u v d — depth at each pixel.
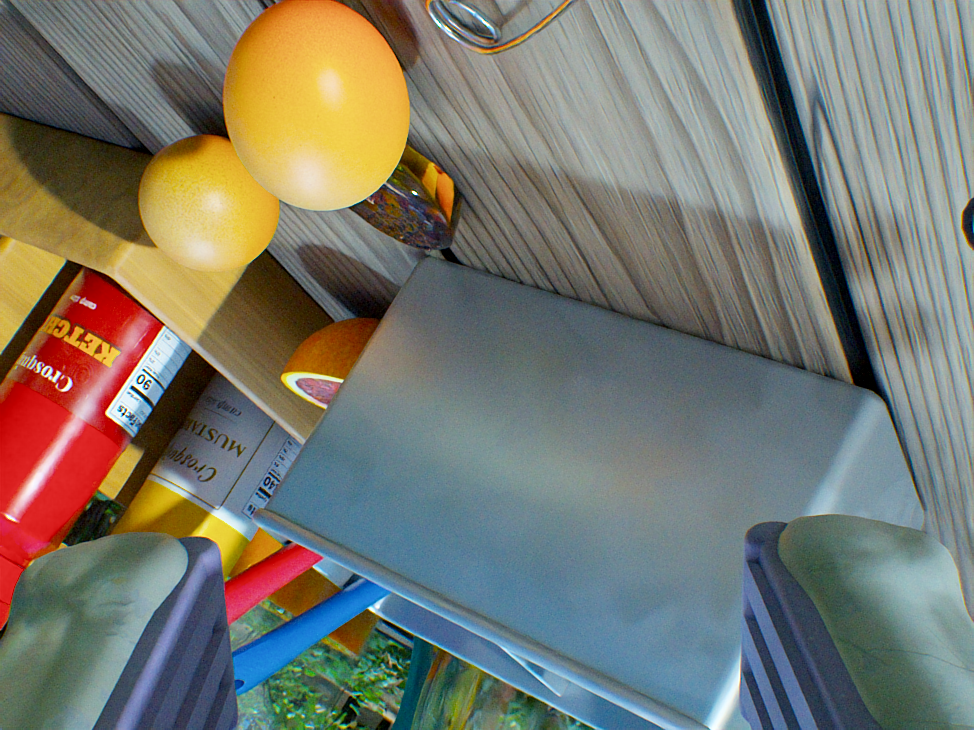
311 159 0.315
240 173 0.435
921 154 0.260
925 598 0.085
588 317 0.412
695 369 0.388
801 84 0.260
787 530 0.093
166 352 0.541
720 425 0.376
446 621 0.475
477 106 0.340
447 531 0.395
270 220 0.449
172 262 0.516
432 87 0.344
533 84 0.315
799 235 0.315
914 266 0.298
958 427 0.358
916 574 0.087
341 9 0.313
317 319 0.586
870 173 0.275
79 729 0.075
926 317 0.315
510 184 0.371
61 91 0.511
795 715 0.084
